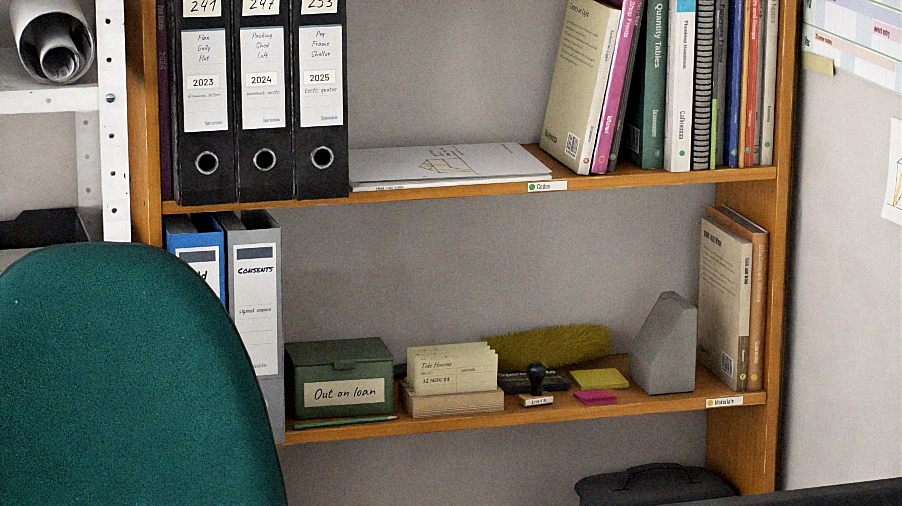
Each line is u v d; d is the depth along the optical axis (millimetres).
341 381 3293
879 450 3159
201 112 3053
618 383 3448
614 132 3289
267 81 3065
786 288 3433
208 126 3061
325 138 3105
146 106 3064
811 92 3309
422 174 3229
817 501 1365
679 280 3630
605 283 3597
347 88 3095
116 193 2982
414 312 3524
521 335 3528
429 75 3431
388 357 3302
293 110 3086
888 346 3111
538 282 3566
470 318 3552
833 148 3246
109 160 2968
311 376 3281
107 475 2663
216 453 2663
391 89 3421
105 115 2951
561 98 3376
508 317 3568
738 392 3430
